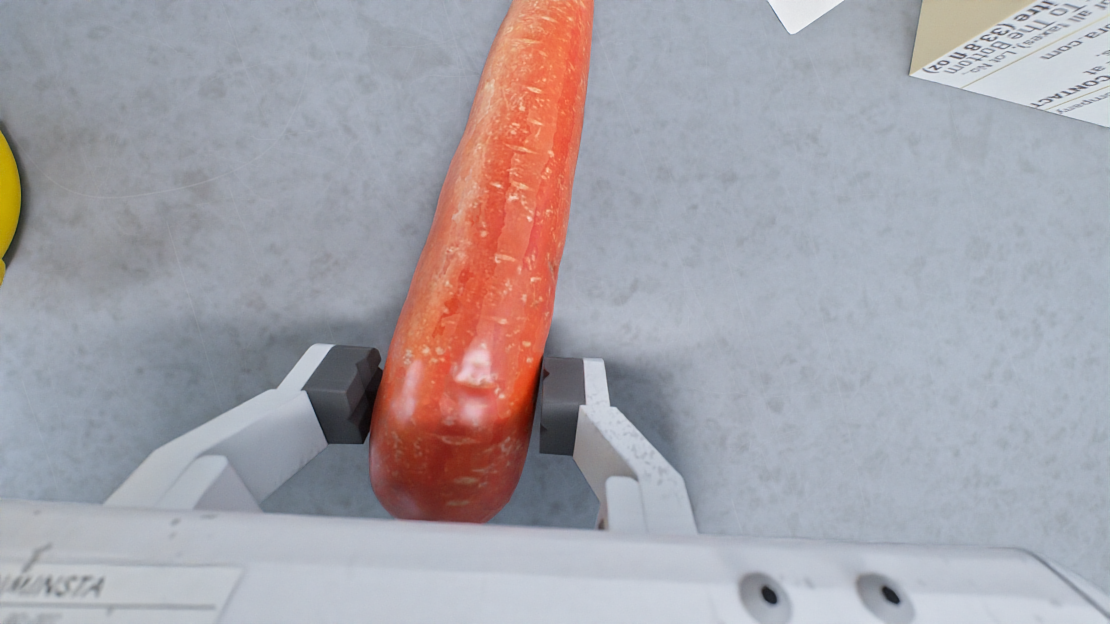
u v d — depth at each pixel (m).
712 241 0.129
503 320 0.086
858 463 0.133
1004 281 0.136
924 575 0.052
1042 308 0.137
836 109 0.131
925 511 0.135
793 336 0.131
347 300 0.121
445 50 0.122
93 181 0.116
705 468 0.129
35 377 0.115
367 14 0.121
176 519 0.053
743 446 0.130
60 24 0.115
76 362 0.116
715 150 0.129
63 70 0.115
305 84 0.120
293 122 0.120
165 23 0.117
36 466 0.115
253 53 0.119
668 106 0.127
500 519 0.125
